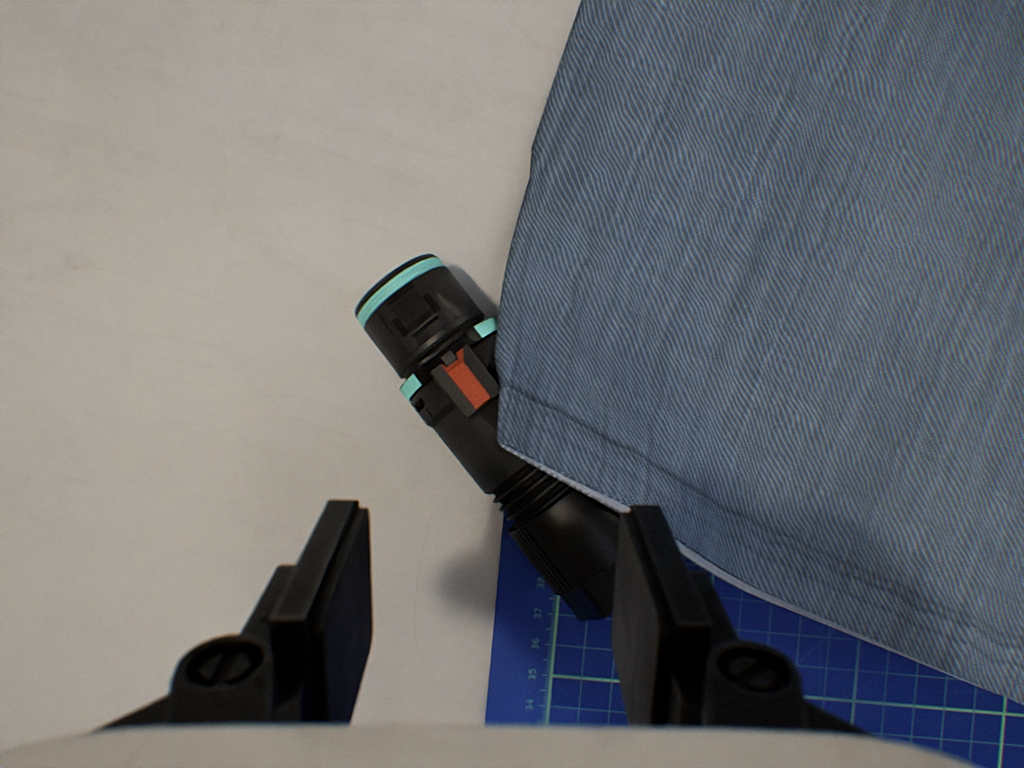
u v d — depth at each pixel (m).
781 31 0.250
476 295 0.251
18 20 0.248
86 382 0.248
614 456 0.220
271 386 0.249
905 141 0.251
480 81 0.251
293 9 0.250
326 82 0.250
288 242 0.250
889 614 0.245
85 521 0.248
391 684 0.250
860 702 0.250
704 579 0.131
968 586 0.245
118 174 0.249
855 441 0.248
